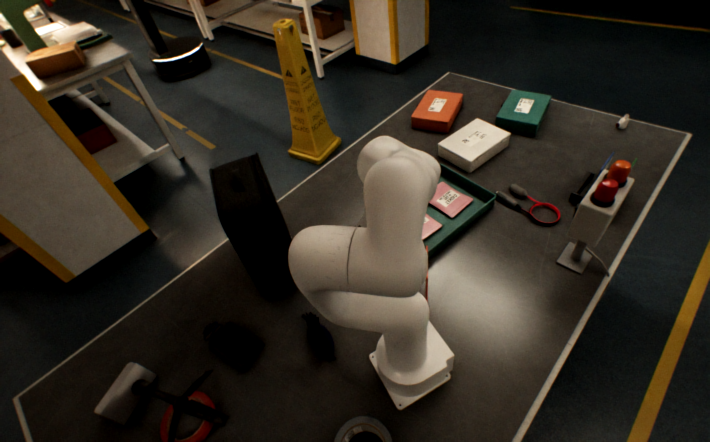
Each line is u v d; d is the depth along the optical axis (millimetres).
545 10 4063
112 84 4195
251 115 3318
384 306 587
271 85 3673
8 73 1568
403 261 406
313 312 914
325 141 2727
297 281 458
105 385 852
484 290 896
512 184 1093
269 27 4272
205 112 3468
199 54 4017
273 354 852
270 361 842
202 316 946
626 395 1453
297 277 451
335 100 3308
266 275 893
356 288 431
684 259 1819
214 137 3145
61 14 6554
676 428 1365
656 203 2073
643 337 1593
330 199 1184
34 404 845
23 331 2026
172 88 3925
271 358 846
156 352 893
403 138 1357
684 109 2600
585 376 1516
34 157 1748
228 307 955
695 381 1460
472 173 1183
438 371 707
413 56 3554
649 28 3466
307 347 854
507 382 748
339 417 743
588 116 1307
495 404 723
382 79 3464
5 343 1988
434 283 927
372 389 772
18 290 2236
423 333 616
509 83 3134
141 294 2096
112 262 2236
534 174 1144
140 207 2630
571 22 3776
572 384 1502
